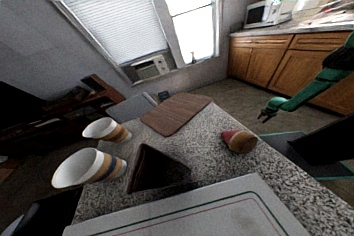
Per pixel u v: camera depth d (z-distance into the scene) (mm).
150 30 1227
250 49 1339
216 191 165
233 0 1217
